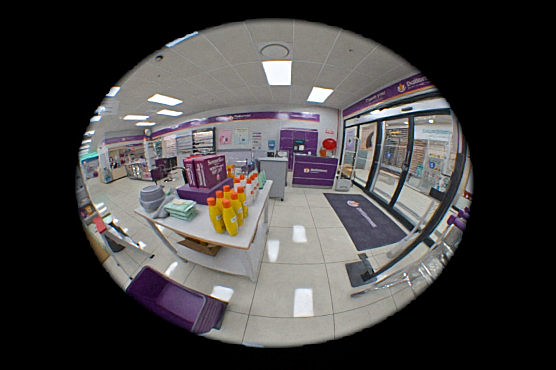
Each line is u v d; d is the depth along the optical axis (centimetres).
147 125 368.0
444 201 17.7
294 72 156.1
